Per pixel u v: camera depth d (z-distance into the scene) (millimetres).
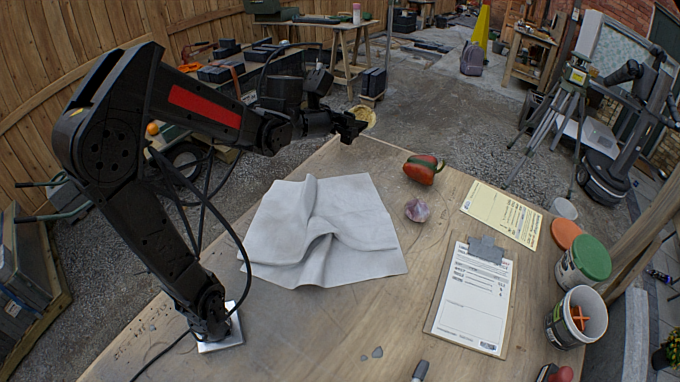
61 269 1258
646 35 1279
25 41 869
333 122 497
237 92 1737
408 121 2357
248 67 1824
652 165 2021
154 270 256
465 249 522
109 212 181
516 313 418
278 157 2013
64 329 994
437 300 451
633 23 1342
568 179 1800
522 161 1504
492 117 2474
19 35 796
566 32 2087
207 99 249
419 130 2249
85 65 1413
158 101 195
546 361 341
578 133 1328
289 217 591
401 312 444
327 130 484
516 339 383
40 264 1084
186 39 2109
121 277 1285
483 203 615
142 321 420
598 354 450
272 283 490
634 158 1221
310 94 456
